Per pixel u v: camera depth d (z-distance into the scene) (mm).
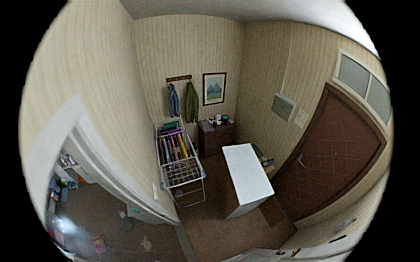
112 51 454
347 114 517
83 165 265
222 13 1047
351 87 383
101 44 304
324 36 434
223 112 2482
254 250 933
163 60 1421
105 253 639
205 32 1355
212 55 1641
